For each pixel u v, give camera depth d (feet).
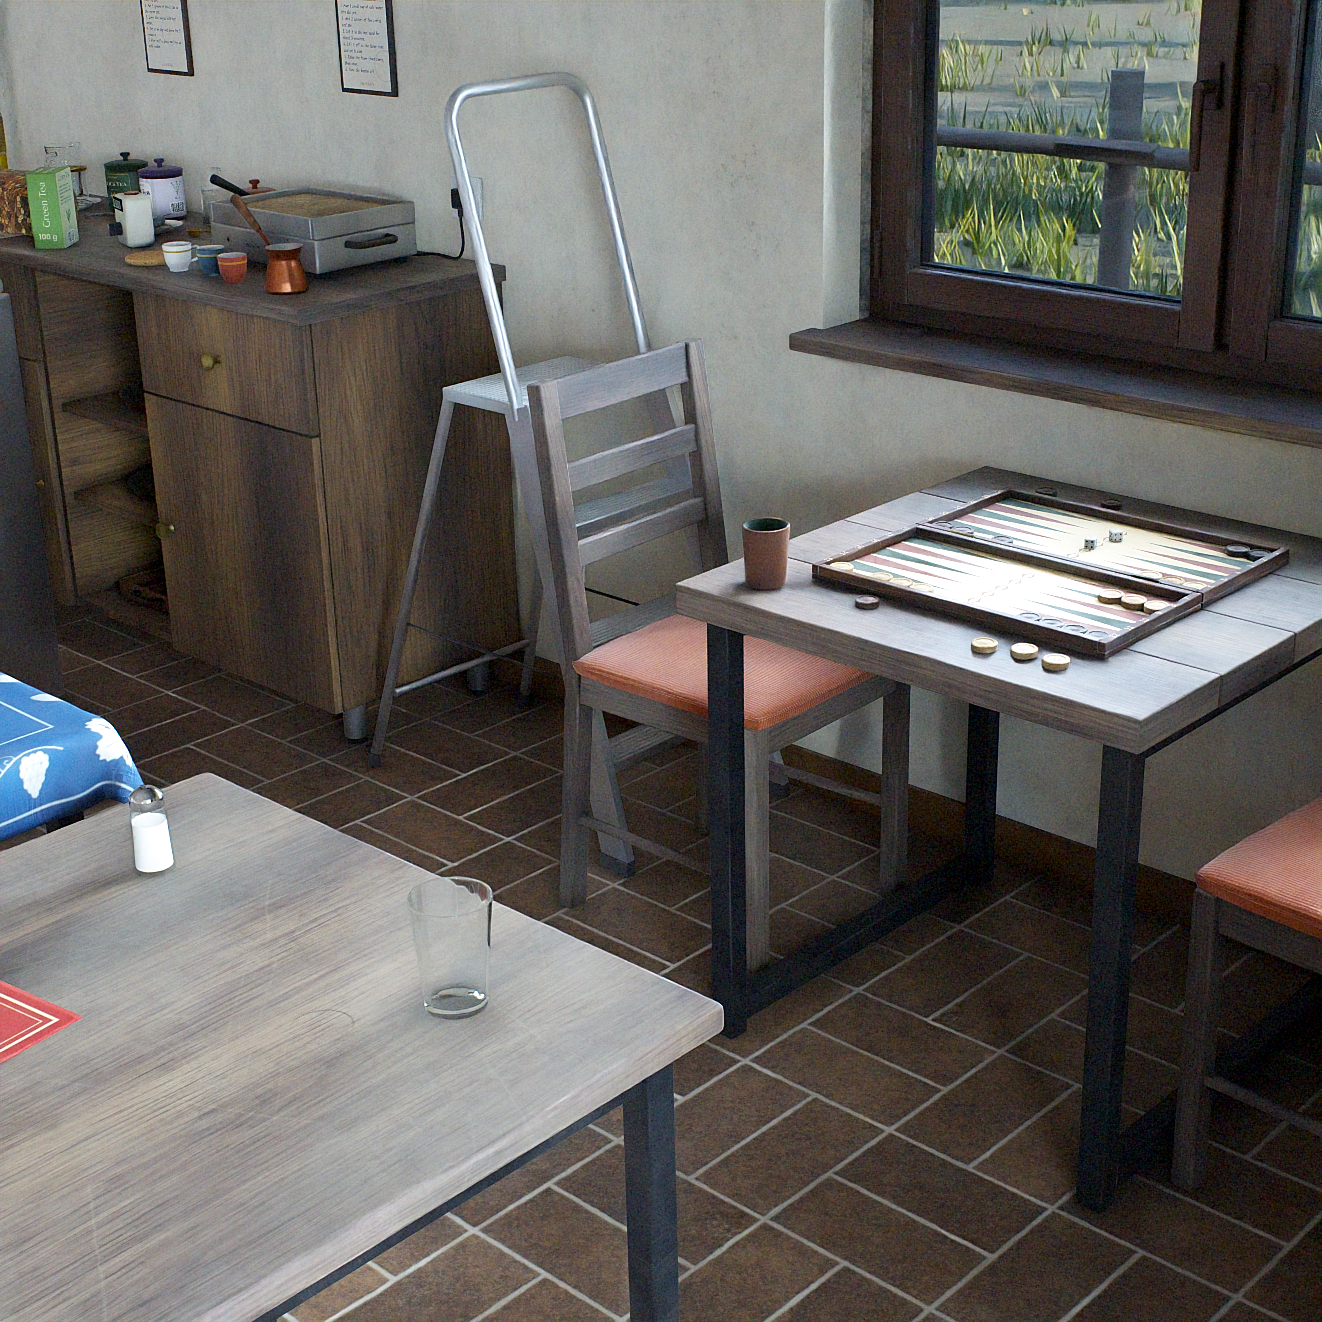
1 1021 5.903
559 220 13.055
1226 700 8.421
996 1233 8.837
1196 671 8.374
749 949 10.661
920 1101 9.760
